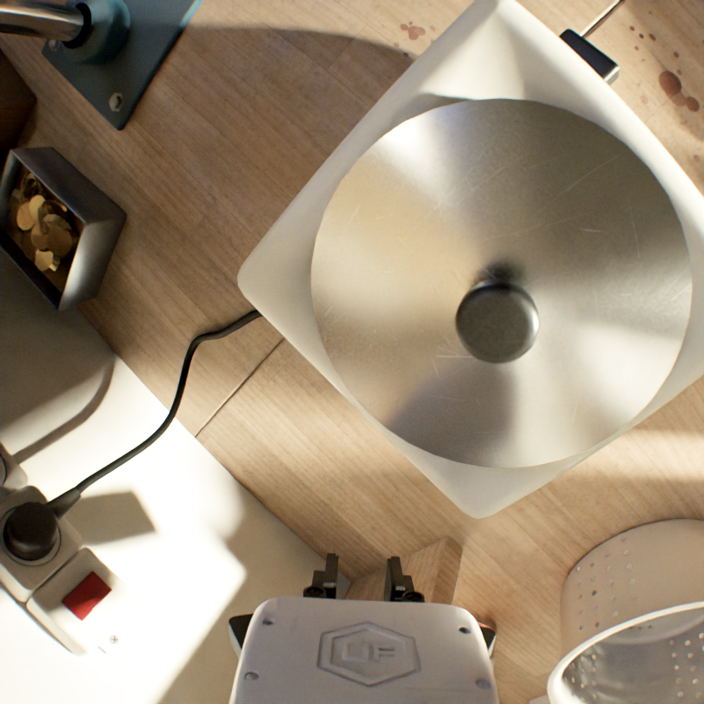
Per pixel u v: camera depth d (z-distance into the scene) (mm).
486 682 135
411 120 144
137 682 245
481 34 135
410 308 164
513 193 139
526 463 175
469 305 131
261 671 137
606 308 141
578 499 320
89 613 227
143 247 367
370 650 153
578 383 154
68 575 236
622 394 151
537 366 156
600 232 134
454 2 227
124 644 258
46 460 308
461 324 134
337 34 256
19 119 352
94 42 275
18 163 338
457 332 136
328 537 419
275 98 286
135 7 279
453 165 143
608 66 162
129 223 363
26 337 359
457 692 128
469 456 182
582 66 130
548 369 155
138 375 424
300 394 367
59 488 302
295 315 201
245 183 316
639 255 132
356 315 175
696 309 143
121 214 353
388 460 363
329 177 174
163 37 283
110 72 307
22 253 378
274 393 375
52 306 400
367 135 163
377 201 156
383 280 165
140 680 247
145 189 346
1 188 340
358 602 188
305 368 356
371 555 410
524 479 193
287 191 309
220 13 272
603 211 131
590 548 332
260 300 205
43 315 386
